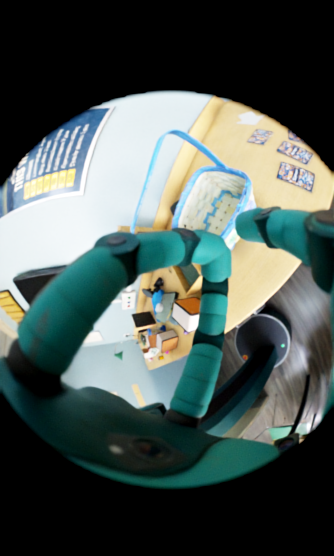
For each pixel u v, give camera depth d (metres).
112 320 1.003
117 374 1.164
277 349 0.526
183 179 0.341
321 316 0.315
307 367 0.321
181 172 0.311
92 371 1.041
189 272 0.398
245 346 0.790
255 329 0.718
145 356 0.902
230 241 0.175
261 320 0.675
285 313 0.641
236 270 0.247
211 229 0.279
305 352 0.395
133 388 1.088
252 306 0.216
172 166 0.287
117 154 0.175
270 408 0.474
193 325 0.296
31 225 0.167
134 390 1.072
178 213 0.234
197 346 0.057
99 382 0.979
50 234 0.269
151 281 0.768
